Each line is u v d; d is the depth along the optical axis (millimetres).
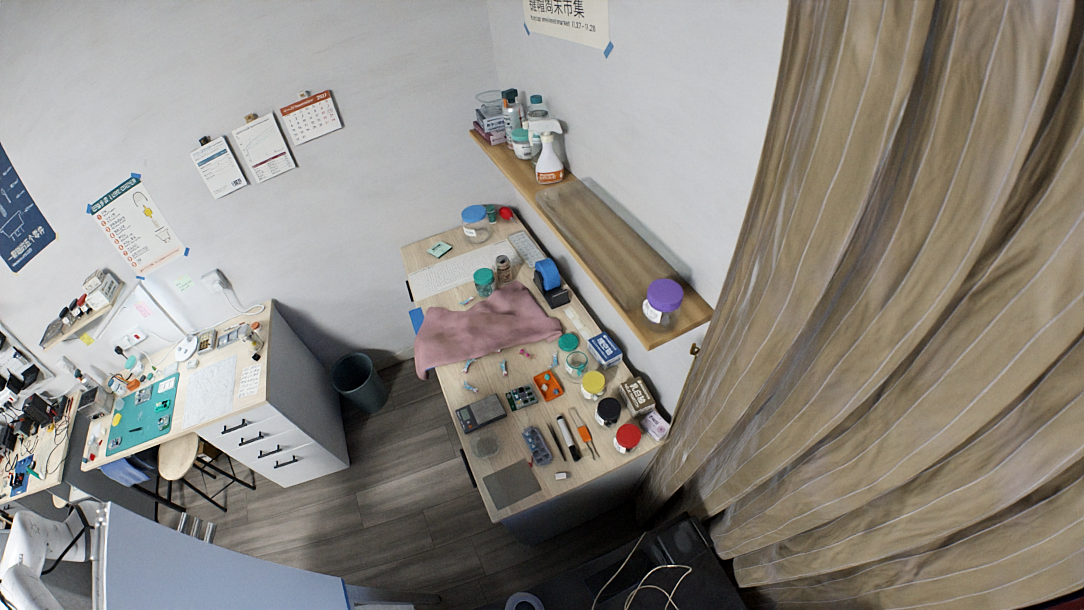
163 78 804
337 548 1454
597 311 1312
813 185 324
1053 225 99
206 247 1261
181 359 1327
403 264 1741
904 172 233
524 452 997
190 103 909
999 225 155
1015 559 115
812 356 412
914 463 255
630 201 851
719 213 593
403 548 1456
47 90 545
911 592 248
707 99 508
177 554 325
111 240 1012
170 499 1462
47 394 1145
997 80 106
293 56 987
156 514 1498
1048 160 92
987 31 97
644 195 788
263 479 1694
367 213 1500
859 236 332
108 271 1071
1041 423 119
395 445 1808
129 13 596
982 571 153
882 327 279
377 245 1619
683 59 511
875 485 310
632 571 747
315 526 1526
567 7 720
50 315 979
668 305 628
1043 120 90
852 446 351
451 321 1327
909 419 263
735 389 565
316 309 1700
